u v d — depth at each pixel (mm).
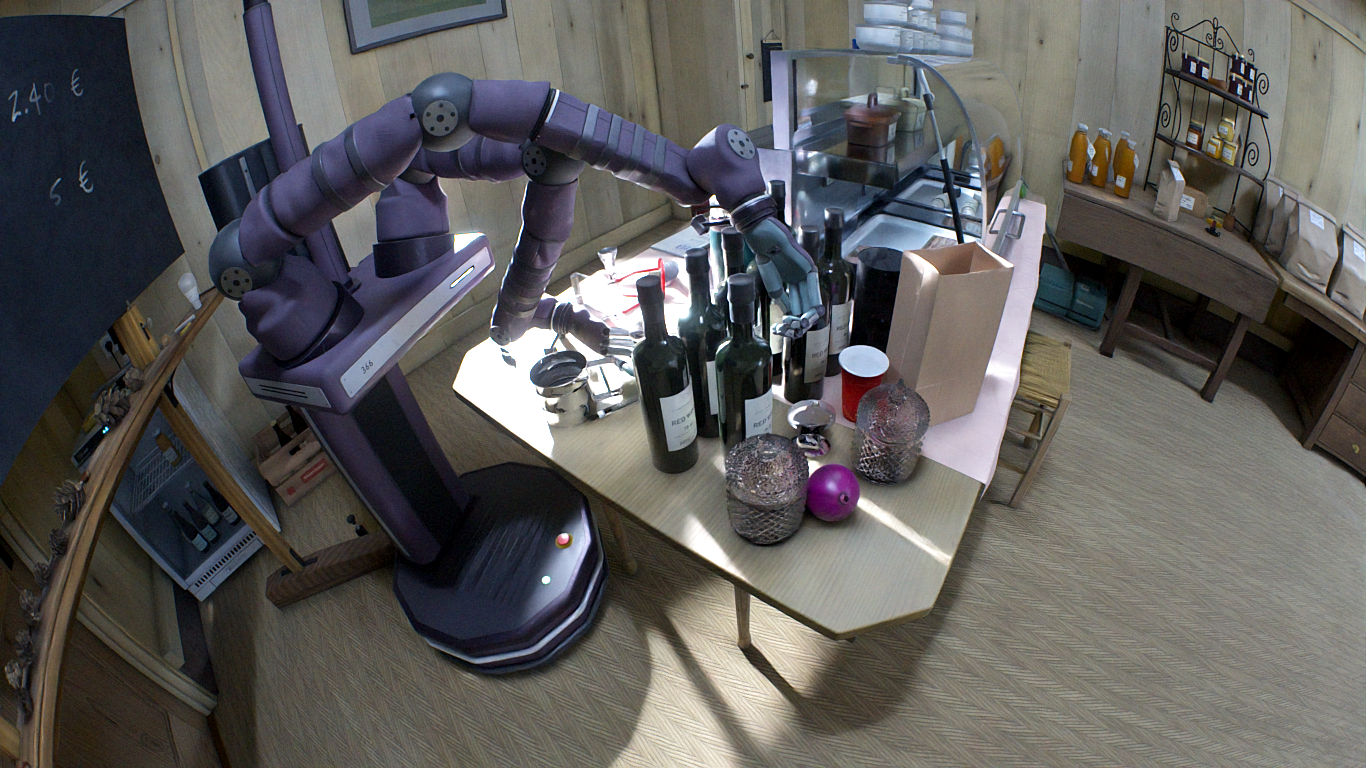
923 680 1062
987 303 629
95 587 612
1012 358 888
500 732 1036
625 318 1109
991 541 1346
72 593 258
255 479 1578
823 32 2662
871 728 991
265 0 402
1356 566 655
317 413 807
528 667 1144
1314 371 1229
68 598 245
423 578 1132
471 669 1175
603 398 876
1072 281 2174
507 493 1349
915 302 664
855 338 896
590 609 1223
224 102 1123
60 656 180
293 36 1234
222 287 443
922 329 657
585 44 2439
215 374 1483
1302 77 755
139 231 705
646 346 628
